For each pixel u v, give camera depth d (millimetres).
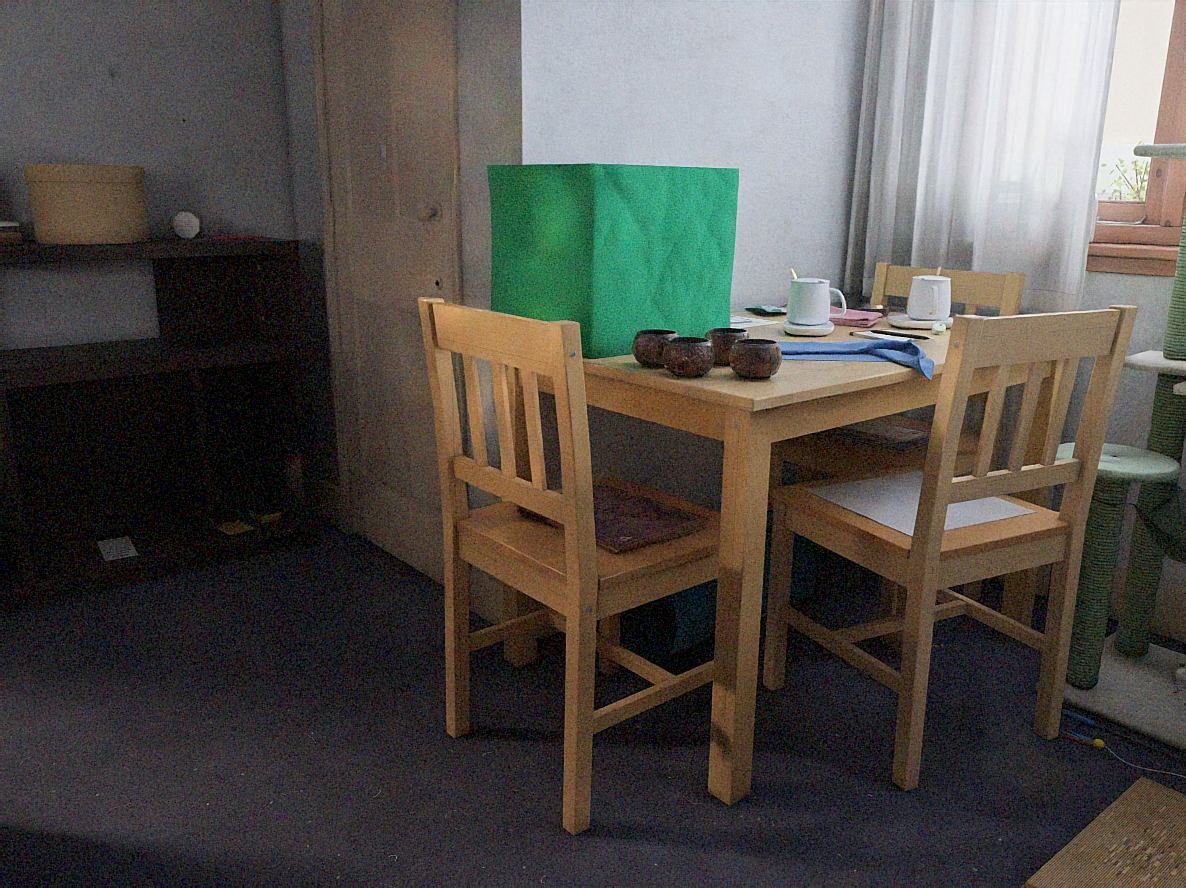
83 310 2608
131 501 2775
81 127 2517
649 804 1677
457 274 2236
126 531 2761
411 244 2406
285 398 2798
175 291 2735
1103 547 1957
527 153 2001
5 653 2188
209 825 1608
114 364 2408
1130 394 2329
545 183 1781
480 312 1526
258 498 3022
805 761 1810
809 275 2685
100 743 1840
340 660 2174
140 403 2736
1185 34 2236
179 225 2615
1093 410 1721
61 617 2373
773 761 1809
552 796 1696
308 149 2775
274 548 2815
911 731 1695
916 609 1647
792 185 2561
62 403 2606
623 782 1739
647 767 1785
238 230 2830
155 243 2423
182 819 1623
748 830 1612
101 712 1948
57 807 1650
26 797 1676
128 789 1701
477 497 2351
